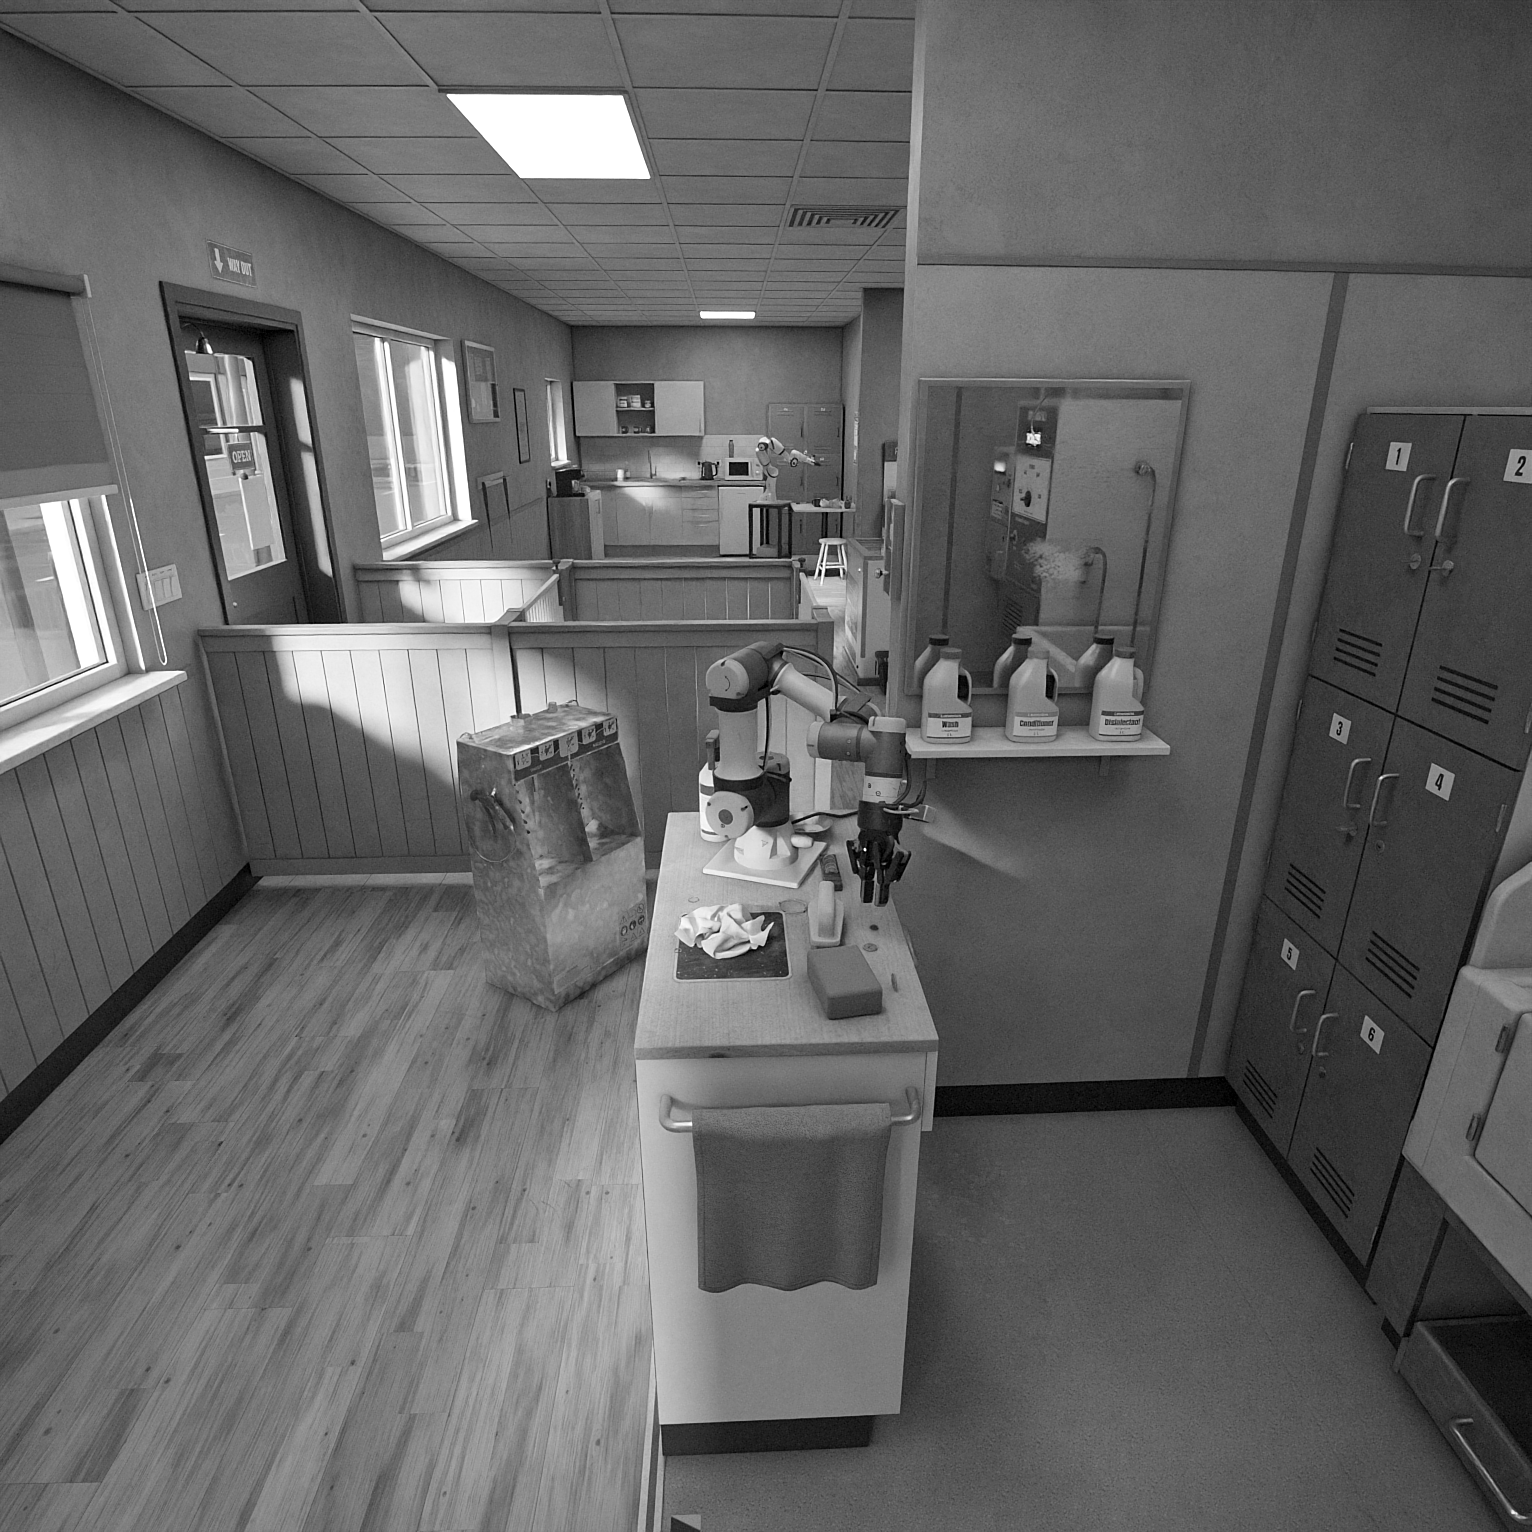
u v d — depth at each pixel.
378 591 4.799
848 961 1.473
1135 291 1.825
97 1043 2.773
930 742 2.018
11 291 2.457
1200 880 2.293
